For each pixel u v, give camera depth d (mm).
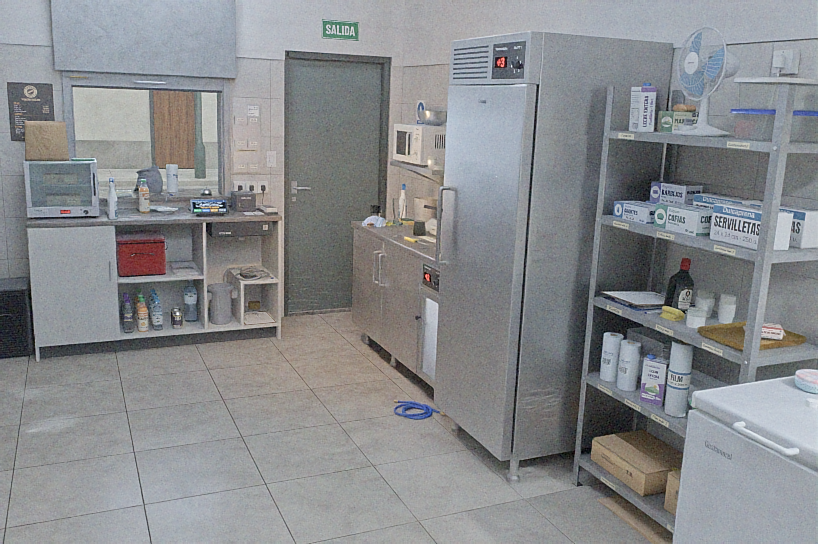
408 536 3032
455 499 3329
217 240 5649
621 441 3405
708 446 2319
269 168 5714
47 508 3135
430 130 4849
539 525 3147
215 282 5709
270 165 5704
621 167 3320
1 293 4759
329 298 6232
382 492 3366
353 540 2990
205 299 5172
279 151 5718
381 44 5855
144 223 4885
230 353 5111
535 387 3383
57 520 3051
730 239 2634
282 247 5887
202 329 5221
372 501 3287
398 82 5987
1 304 4771
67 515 3089
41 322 4761
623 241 3412
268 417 4110
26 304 4838
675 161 3319
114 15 5005
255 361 4974
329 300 6236
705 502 2343
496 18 4632
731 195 3064
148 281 4997
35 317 4740
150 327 5222
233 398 4354
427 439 3914
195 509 3170
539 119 3100
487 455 3761
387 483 3450
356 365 4971
